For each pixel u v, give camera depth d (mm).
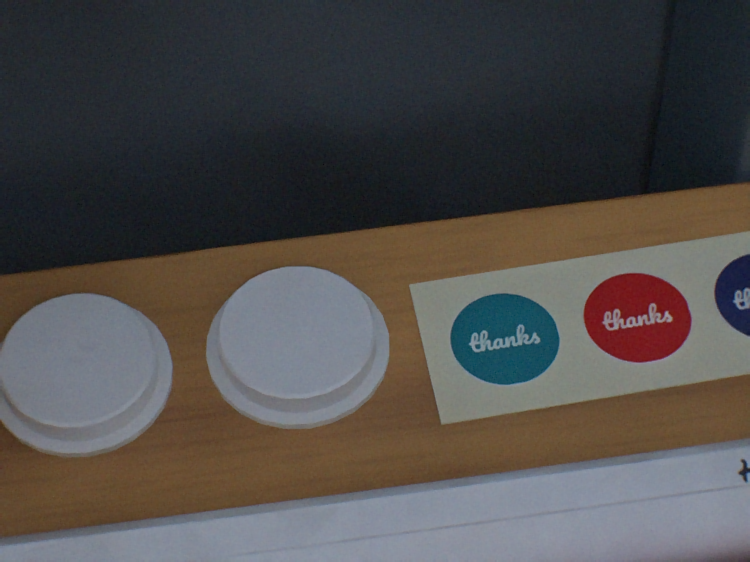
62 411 639
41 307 661
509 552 588
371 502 591
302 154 827
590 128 840
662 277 678
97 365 648
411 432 647
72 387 643
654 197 697
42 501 635
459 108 817
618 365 659
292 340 652
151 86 779
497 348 662
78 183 822
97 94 778
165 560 582
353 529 586
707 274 678
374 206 864
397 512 589
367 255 686
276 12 754
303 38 768
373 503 591
